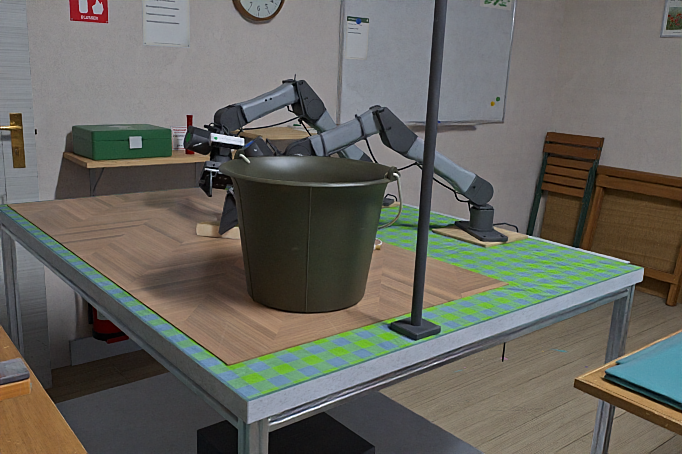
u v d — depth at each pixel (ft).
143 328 3.457
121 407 6.654
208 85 9.509
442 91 12.532
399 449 6.140
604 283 4.504
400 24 11.500
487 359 9.922
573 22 14.309
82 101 8.455
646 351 4.422
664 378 3.971
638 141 13.474
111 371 8.992
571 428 8.069
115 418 6.446
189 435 6.211
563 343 10.654
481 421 8.135
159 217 5.706
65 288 8.849
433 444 6.248
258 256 3.603
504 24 13.232
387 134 5.107
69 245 4.735
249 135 9.365
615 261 5.011
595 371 4.142
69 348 9.049
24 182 7.680
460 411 8.353
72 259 4.442
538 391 8.982
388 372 3.211
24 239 5.183
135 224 5.425
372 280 4.260
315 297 3.593
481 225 5.502
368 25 11.055
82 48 8.313
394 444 6.218
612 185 13.620
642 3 13.083
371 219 3.626
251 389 2.775
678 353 4.371
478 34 12.815
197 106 9.473
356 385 3.129
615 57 13.652
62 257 4.476
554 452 7.544
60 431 2.273
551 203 15.067
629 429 8.107
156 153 8.340
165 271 4.249
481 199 5.445
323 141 5.068
